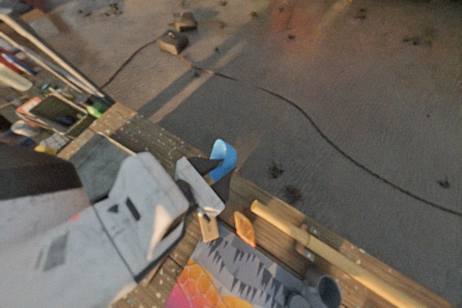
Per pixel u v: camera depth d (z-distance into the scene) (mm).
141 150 583
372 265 445
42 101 816
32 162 113
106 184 521
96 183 521
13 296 62
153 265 105
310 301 404
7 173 100
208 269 428
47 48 600
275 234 473
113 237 90
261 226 481
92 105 731
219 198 201
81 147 536
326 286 413
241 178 547
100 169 543
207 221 170
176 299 398
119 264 88
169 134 617
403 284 428
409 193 2252
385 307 406
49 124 768
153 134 615
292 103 2949
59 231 86
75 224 90
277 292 410
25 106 915
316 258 449
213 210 177
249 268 431
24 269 68
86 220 92
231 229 475
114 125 629
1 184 97
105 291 84
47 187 117
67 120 904
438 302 413
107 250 86
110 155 567
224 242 457
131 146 590
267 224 484
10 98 961
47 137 904
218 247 451
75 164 539
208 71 3272
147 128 627
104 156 565
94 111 744
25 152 117
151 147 590
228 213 495
